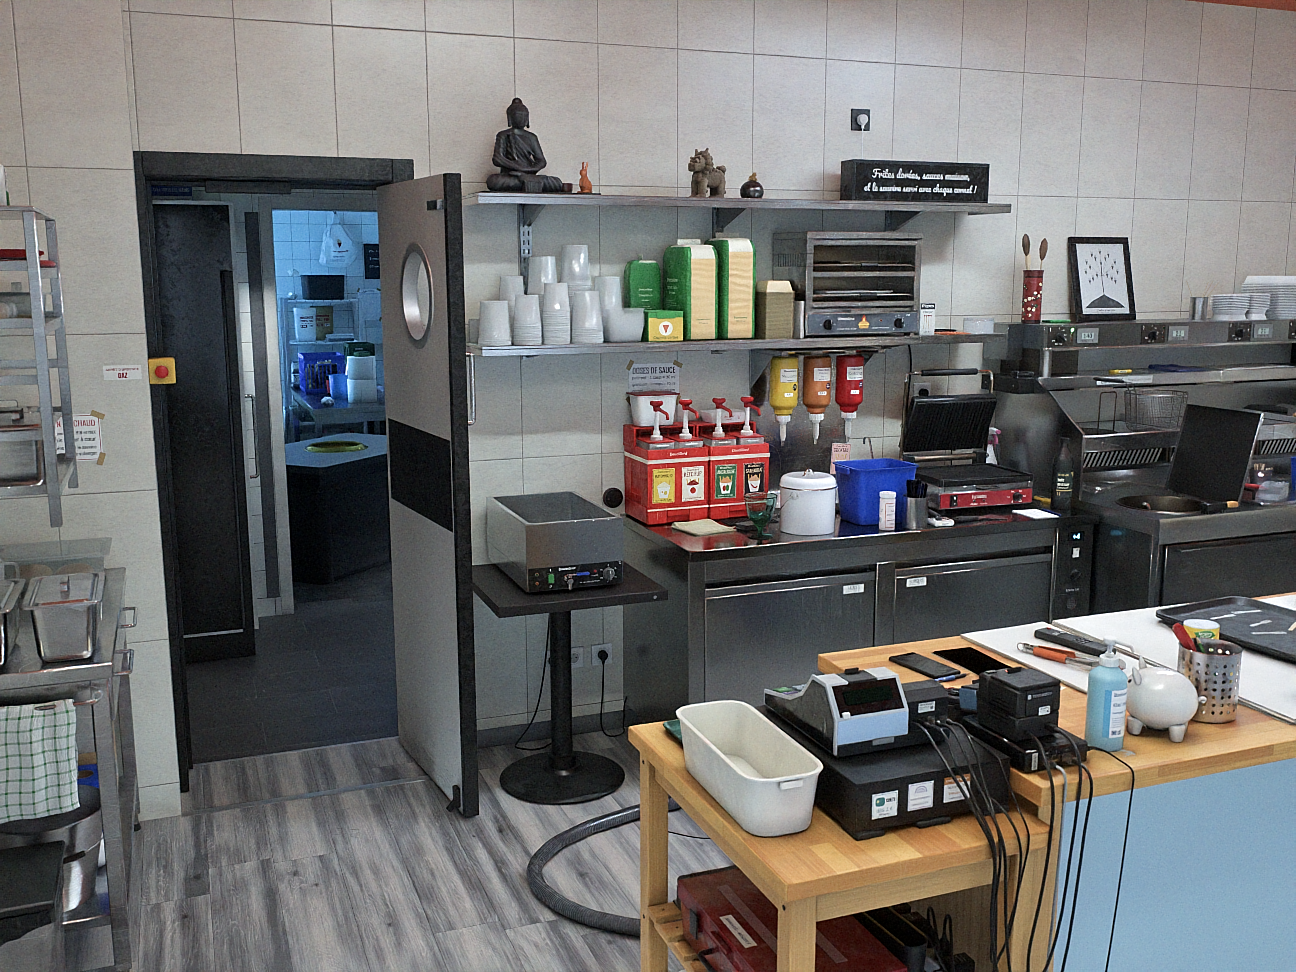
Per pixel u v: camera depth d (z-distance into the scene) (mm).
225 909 3525
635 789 4332
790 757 2315
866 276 4946
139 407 3877
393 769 4507
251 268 6169
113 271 3786
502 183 4148
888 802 2184
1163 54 5342
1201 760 2335
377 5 4128
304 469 6732
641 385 4701
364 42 4132
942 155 5021
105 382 3829
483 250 4395
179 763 4288
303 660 5760
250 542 5718
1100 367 5459
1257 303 5455
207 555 5657
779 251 4735
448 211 3731
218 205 5429
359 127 4171
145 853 3863
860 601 4428
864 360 4900
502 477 4560
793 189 4801
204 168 4004
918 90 4931
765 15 4640
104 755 3007
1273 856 2585
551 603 3979
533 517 4556
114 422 3858
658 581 4425
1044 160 5207
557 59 4379
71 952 3304
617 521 4114
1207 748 2377
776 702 2461
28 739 2862
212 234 5439
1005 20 5025
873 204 4604
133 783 3906
